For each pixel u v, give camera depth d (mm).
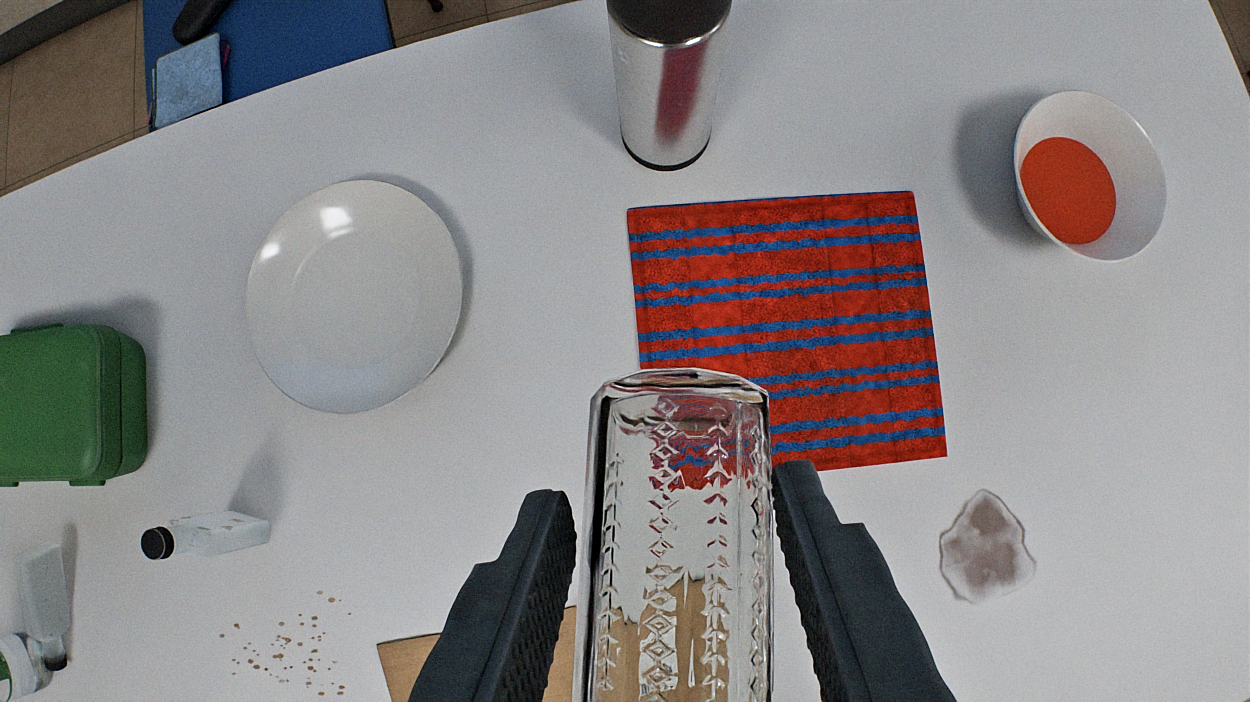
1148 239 484
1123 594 514
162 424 560
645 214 562
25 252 587
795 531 152
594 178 571
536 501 184
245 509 549
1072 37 574
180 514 550
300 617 537
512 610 137
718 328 549
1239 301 539
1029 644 514
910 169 563
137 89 1401
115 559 547
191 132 592
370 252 565
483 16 1382
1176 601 511
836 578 129
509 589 143
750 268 554
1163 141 560
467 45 590
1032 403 537
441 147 579
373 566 540
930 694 95
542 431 548
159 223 583
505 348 557
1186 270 545
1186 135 560
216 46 869
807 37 581
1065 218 527
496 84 585
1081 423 533
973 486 531
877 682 100
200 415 560
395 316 558
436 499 545
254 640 535
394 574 539
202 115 594
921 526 529
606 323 557
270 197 580
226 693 530
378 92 588
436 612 534
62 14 1377
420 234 558
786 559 175
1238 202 550
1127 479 526
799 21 583
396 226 562
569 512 196
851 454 534
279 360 547
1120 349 539
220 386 562
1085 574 518
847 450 535
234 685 531
